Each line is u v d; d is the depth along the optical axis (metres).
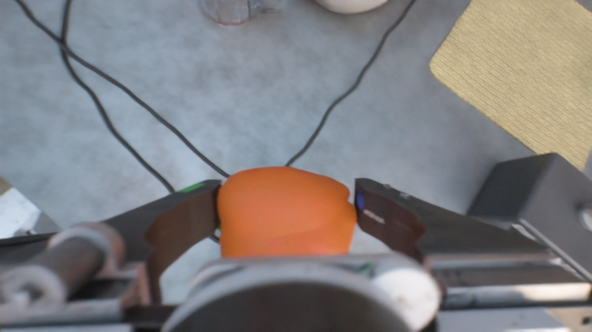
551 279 0.066
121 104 0.240
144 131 0.238
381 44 0.290
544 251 0.075
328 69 0.278
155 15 0.262
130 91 0.240
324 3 0.268
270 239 0.120
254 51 0.270
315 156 0.257
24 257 0.069
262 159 0.249
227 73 0.261
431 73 0.296
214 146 0.244
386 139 0.272
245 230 0.121
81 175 0.223
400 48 0.298
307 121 0.263
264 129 0.255
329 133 0.264
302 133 0.260
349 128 0.268
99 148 0.229
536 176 0.223
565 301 0.065
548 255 0.073
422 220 0.094
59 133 0.227
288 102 0.264
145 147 0.235
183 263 0.221
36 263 0.051
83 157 0.226
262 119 0.257
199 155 0.237
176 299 0.215
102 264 0.063
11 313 0.057
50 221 0.469
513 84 0.307
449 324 0.058
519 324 0.058
